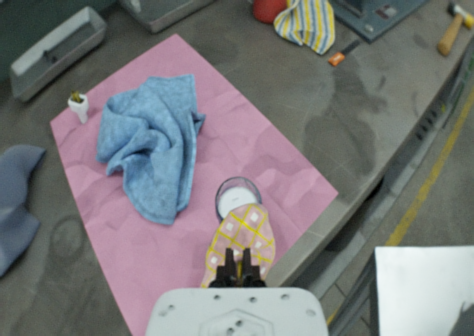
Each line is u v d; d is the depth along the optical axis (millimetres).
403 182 1266
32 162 435
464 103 1788
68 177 442
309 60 550
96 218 402
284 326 149
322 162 430
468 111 1744
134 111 430
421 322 434
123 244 381
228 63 553
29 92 528
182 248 376
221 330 149
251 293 175
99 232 391
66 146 476
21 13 577
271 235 288
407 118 468
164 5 686
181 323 153
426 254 497
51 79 562
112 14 698
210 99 506
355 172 418
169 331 148
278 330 146
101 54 606
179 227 391
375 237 1340
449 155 1552
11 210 372
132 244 381
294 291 175
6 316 323
